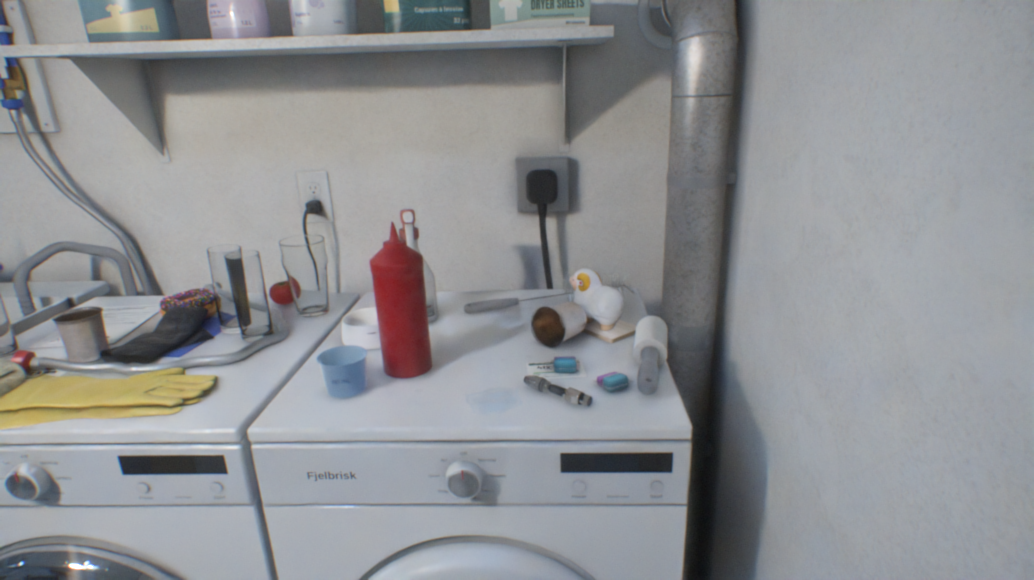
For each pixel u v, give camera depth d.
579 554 0.900
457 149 1.387
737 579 1.112
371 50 1.241
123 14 1.135
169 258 1.503
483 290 1.499
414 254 0.937
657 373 0.897
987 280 0.456
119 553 0.922
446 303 1.295
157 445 0.864
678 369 1.172
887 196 0.590
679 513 0.869
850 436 0.672
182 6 1.309
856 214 0.650
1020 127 0.422
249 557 0.926
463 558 0.870
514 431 0.832
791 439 0.841
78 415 0.896
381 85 1.346
